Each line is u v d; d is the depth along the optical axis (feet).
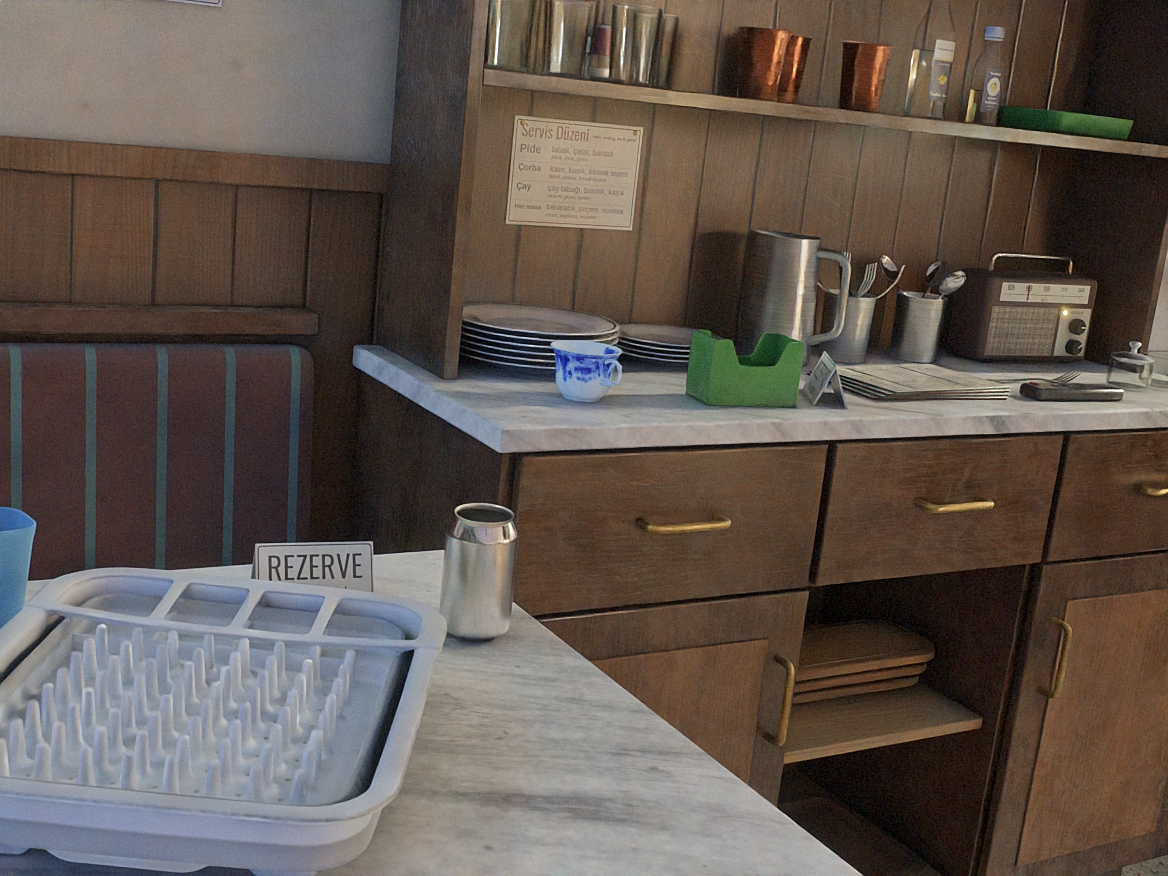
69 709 3.012
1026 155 8.063
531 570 5.318
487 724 3.664
